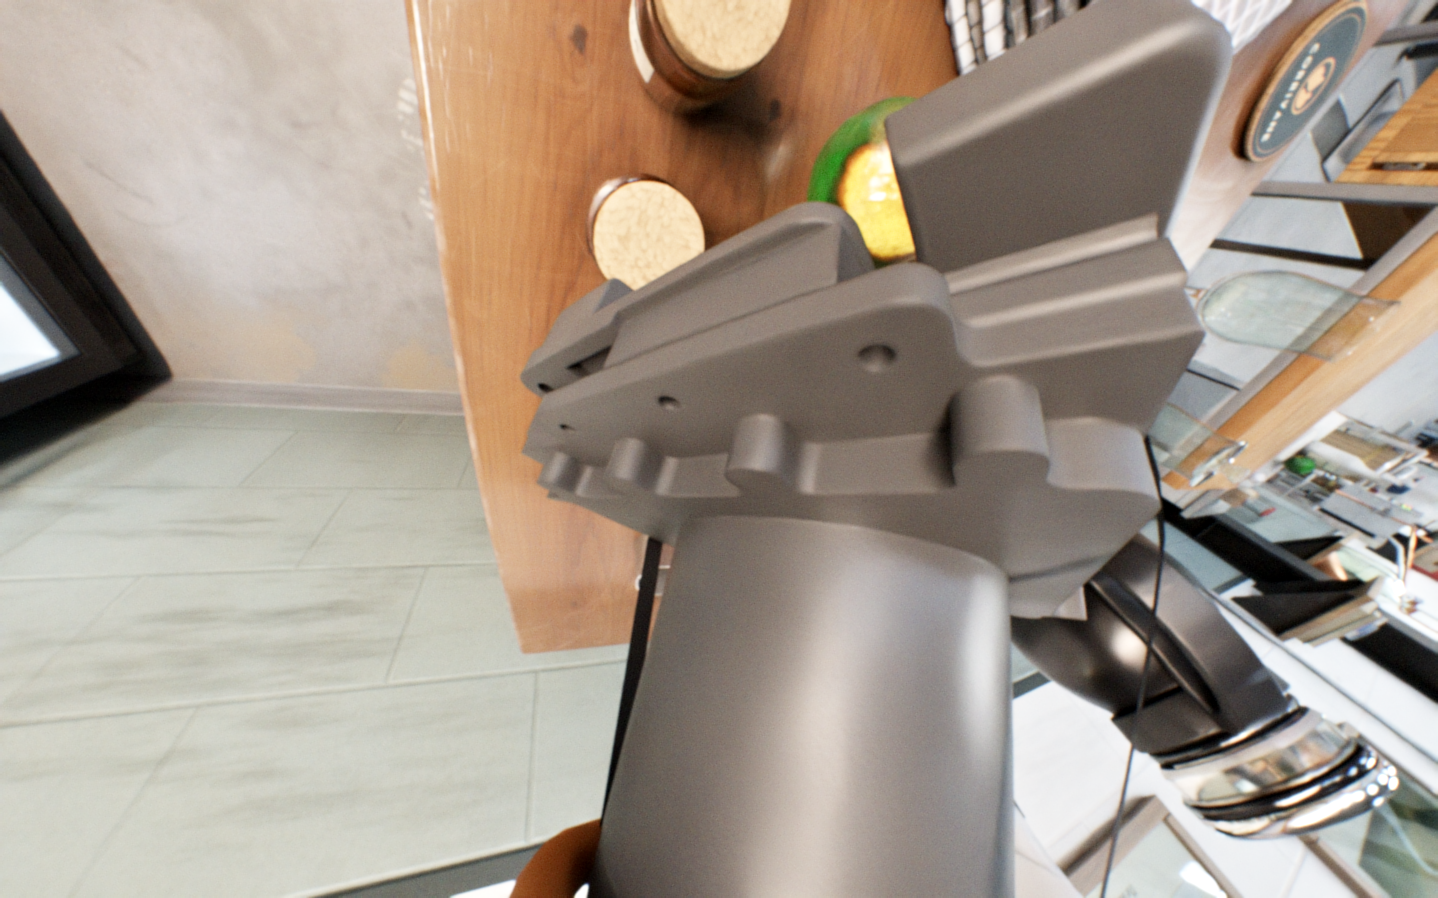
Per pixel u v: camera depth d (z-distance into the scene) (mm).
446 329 986
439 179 154
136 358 776
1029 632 137
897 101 143
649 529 72
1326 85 224
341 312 880
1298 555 1442
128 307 732
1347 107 1263
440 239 169
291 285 811
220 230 709
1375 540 1555
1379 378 3968
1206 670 86
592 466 62
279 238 751
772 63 159
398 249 838
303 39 585
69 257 632
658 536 77
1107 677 114
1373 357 568
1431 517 1899
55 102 531
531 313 204
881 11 155
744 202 197
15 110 521
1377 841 580
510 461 260
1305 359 530
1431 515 1897
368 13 591
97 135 570
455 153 150
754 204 199
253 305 810
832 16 153
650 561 84
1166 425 1388
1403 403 5523
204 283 753
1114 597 112
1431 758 785
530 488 280
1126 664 110
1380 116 1309
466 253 176
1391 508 1534
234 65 577
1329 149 1386
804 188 199
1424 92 418
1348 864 528
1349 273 2109
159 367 820
